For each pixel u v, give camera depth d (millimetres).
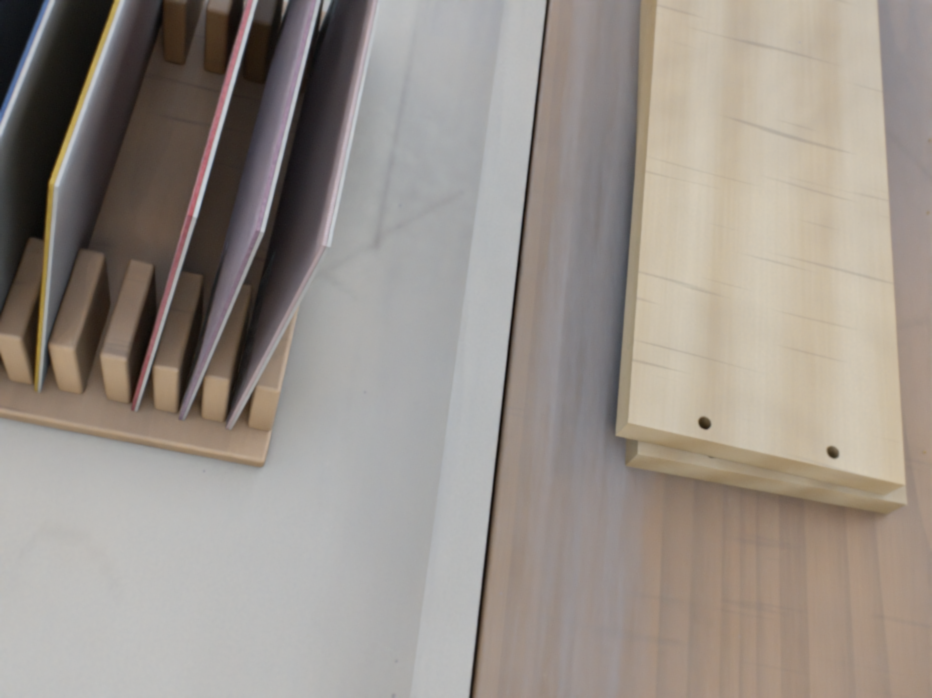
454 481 545
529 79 670
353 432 544
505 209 624
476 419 562
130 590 487
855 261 619
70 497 499
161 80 597
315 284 575
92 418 507
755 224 614
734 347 574
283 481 525
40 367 480
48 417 502
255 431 522
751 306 588
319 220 387
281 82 454
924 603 575
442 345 576
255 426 518
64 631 474
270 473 525
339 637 499
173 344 478
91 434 511
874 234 631
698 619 542
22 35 464
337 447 539
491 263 606
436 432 554
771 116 653
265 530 513
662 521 561
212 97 599
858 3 715
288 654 491
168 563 496
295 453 532
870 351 594
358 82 396
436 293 589
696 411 552
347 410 548
